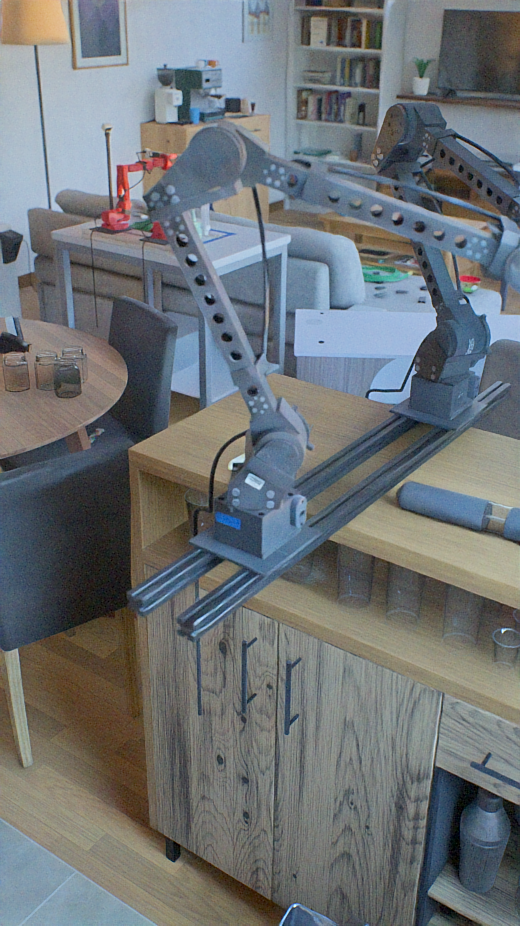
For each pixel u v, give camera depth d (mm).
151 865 2168
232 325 1209
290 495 1352
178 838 2078
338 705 1626
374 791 1653
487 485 1593
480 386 2417
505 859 1773
